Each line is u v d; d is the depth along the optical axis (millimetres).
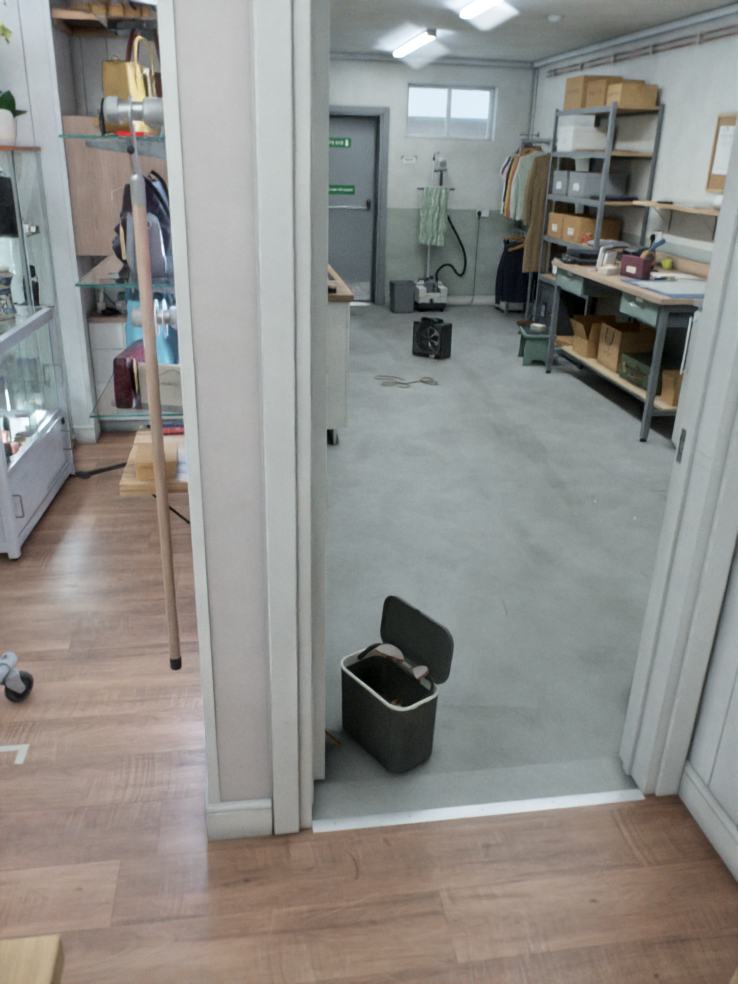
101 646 2838
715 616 2015
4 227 3892
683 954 1790
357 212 9126
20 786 2208
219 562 1767
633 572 3455
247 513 1732
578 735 2468
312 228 1592
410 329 8110
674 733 2150
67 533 3656
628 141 6641
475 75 8567
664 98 6057
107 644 2851
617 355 5738
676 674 2089
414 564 3470
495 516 3954
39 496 3719
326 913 1866
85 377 4622
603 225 6760
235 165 1460
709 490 1883
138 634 2915
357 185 9013
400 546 3625
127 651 2815
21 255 4326
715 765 2083
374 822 2121
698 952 1796
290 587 1797
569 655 2865
